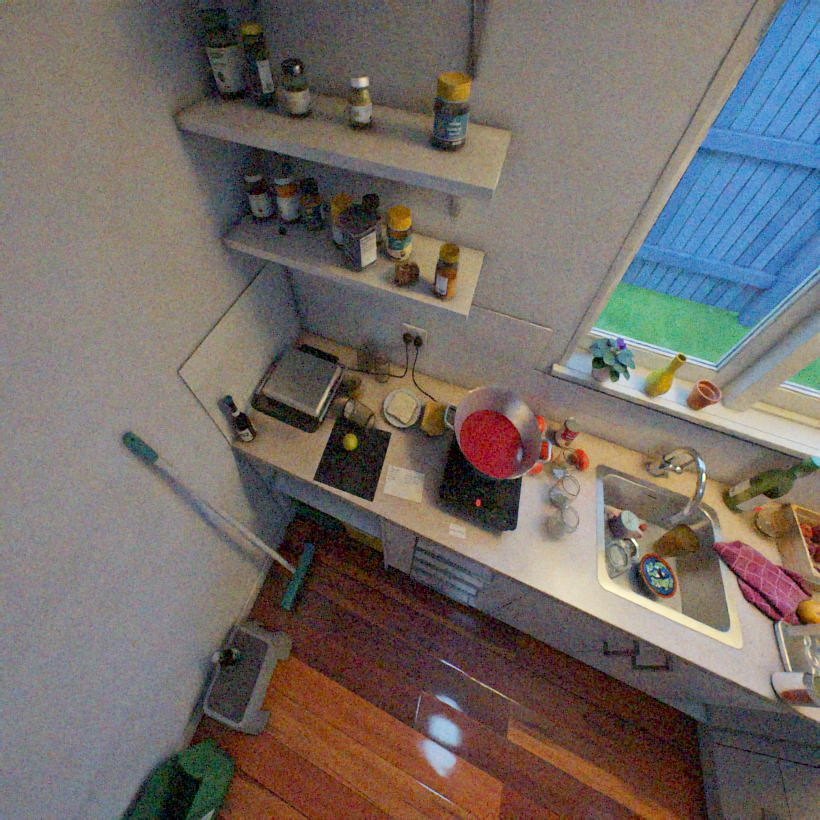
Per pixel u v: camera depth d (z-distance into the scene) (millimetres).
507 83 723
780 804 1151
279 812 1415
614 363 1055
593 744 1540
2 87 531
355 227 842
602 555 1110
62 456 742
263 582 1864
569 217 852
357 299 1340
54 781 915
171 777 1356
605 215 819
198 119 782
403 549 1444
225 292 1091
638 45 616
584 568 1090
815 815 1057
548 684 1651
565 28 636
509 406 1225
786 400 1062
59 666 851
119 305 781
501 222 926
